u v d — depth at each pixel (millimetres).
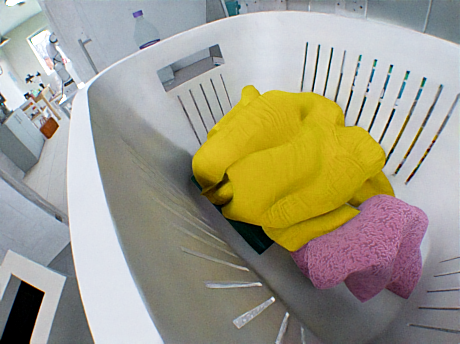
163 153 276
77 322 393
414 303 118
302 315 161
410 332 94
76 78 4213
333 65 219
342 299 160
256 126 188
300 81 276
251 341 54
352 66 198
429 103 140
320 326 148
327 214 189
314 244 183
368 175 173
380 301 144
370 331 128
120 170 92
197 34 246
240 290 101
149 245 59
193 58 730
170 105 271
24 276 373
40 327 296
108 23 484
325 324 148
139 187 100
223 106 323
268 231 205
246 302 90
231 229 246
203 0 601
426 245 161
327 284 143
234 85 317
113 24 495
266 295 146
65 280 398
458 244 113
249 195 182
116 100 210
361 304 150
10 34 2592
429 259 144
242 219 196
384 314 134
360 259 127
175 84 616
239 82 320
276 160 167
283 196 183
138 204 80
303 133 191
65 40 720
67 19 674
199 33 247
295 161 169
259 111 188
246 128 192
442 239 141
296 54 257
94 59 880
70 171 73
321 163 195
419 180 179
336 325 144
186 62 724
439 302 91
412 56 134
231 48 284
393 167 207
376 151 175
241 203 190
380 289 131
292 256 203
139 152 189
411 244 140
